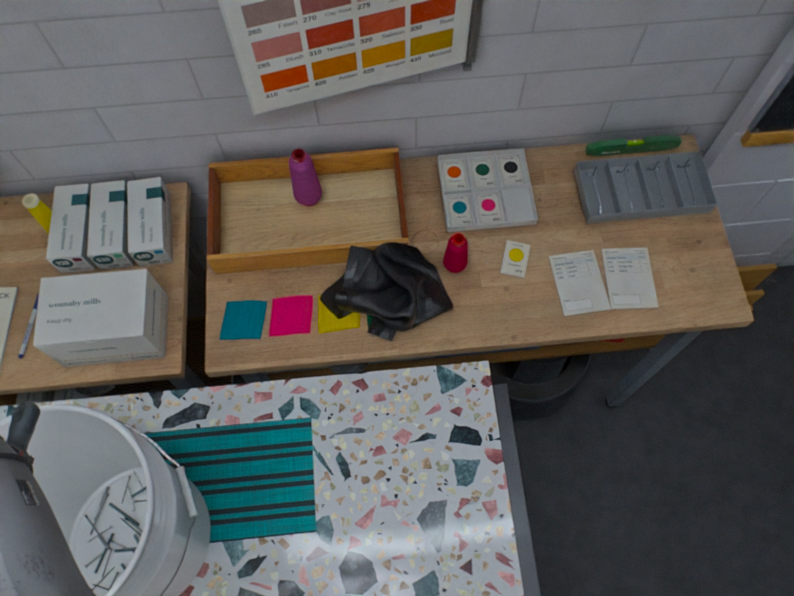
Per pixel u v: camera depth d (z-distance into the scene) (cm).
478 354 178.8
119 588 87.0
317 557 120.9
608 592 202.4
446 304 144.4
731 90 150.5
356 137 152.1
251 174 155.5
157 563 94.1
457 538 122.2
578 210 155.4
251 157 155.1
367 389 133.0
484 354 178.8
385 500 124.8
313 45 114.3
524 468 216.7
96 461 116.8
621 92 147.1
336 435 129.5
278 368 141.8
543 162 160.5
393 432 129.7
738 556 206.5
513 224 152.7
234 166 152.1
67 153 147.2
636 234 152.9
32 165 149.8
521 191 156.9
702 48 137.2
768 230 206.5
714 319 144.9
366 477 126.4
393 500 124.8
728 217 196.0
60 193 148.9
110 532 121.7
